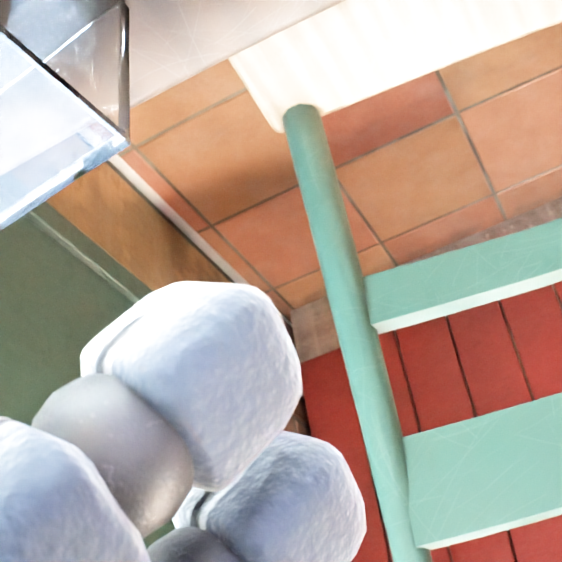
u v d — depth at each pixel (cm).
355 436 152.8
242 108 128.6
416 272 60.5
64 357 100.7
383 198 150.8
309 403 161.6
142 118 127.4
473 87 130.8
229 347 6.6
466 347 150.5
